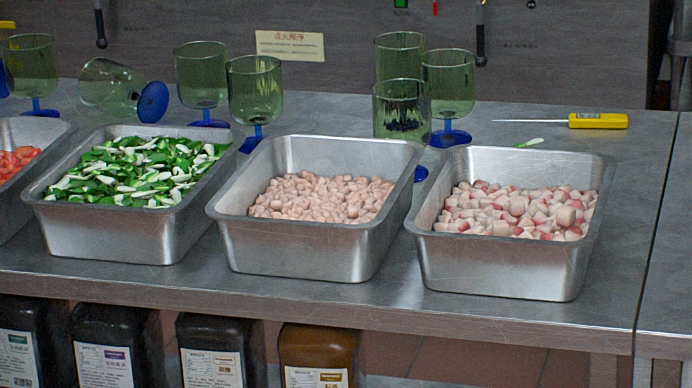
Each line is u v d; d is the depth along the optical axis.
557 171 2.229
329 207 2.215
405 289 2.056
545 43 3.950
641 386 2.790
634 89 3.934
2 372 2.923
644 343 1.926
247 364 2.772
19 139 2.479
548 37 3.941
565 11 3.899
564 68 3.964
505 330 1.976
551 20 3.919
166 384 2.935
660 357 1.928
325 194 2.267
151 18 4.252
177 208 2.102
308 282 2.090
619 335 1.931
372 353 3.464
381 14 4.048
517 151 2.237
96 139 2.386
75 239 2.174
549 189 2.231
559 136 2.540
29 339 2.865
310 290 2.067
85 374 2.839
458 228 2.113
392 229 2.170
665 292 2.011
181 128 2.388
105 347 2.796
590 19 3.888
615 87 3.946
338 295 2.050
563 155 2.218
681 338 1.908
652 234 2.176
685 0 4.322
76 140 2.633
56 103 2.814
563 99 4.001
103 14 4.291
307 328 2.677
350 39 4.104
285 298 2.055
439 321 1.999
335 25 4.100
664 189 2.373
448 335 2.005
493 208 2.174
